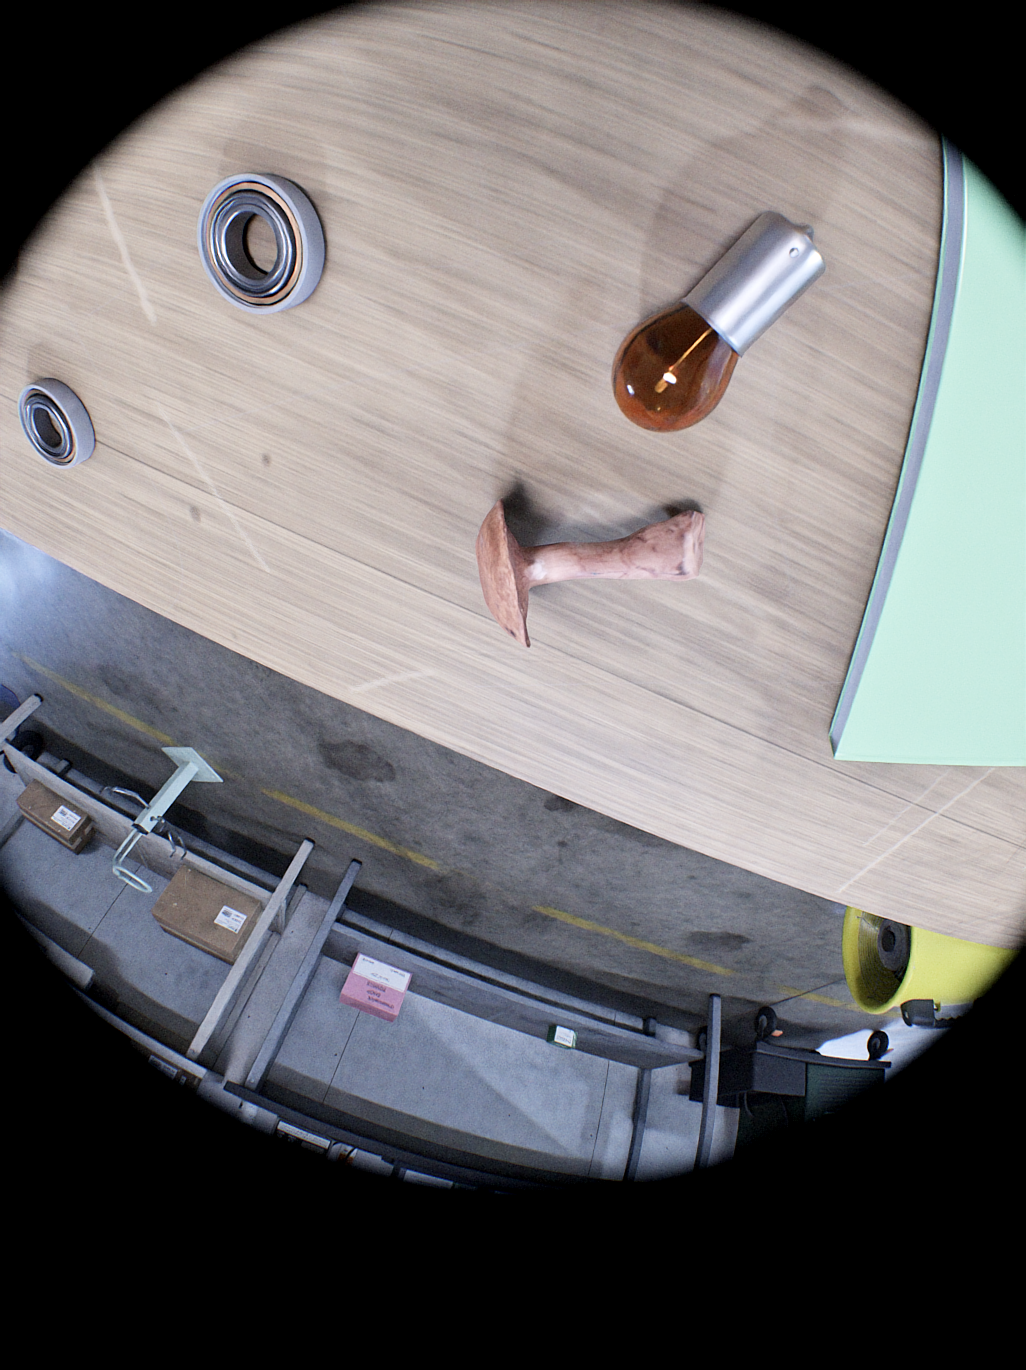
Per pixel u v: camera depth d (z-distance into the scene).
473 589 0.164
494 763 0.214
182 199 0.115
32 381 0.157
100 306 0.136
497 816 1.619
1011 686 0.126
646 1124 2.116
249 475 0.159
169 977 1.964
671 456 0.127
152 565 0.194
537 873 1.778
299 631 0.195
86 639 1.640
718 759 0.183
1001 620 0.117
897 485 0.117
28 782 2.043
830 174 0.087
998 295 0.082
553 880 1.783
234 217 0.108
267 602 0.190
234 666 1.494
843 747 0.152
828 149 0.085
